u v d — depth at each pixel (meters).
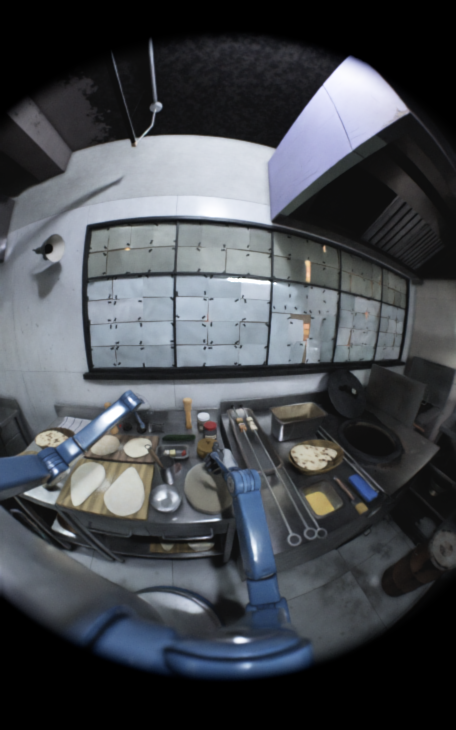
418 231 0.700
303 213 0.850
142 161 0.708
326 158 0.377
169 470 0.657
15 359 0.865
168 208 0.847
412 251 0.912
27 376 0.917
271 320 1.140
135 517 0.475
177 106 0.414
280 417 1.029
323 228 0.900
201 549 0.688
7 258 0.662
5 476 0.180
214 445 0.691
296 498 0.560
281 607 0.140
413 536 0.507
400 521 0.758
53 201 0.650
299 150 0.495
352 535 0.640
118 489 0.578
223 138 0.726
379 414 1.075
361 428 1.039
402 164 0.330
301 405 1.041
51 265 0.788
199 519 0.523
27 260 0.724
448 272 0.826
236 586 0.582
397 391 1.019
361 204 0.982
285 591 0.504
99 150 0.597
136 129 0.544
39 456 0.363
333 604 0.309
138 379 1.040
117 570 0.573
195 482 0.652
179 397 1.151
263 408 1.248
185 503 0.591
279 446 0.884
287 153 0.589
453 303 0.848
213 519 0.526
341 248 1.069
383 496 0.439
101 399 1.067
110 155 0.637
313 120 0.316
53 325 0.889
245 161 0.808
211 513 0.534
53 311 0.868
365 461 0.677
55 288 0.835
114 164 0.673
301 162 0.519
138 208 0.813
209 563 0.757
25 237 0.667
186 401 1.045
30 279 0.768
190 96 0.346
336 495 0.536
